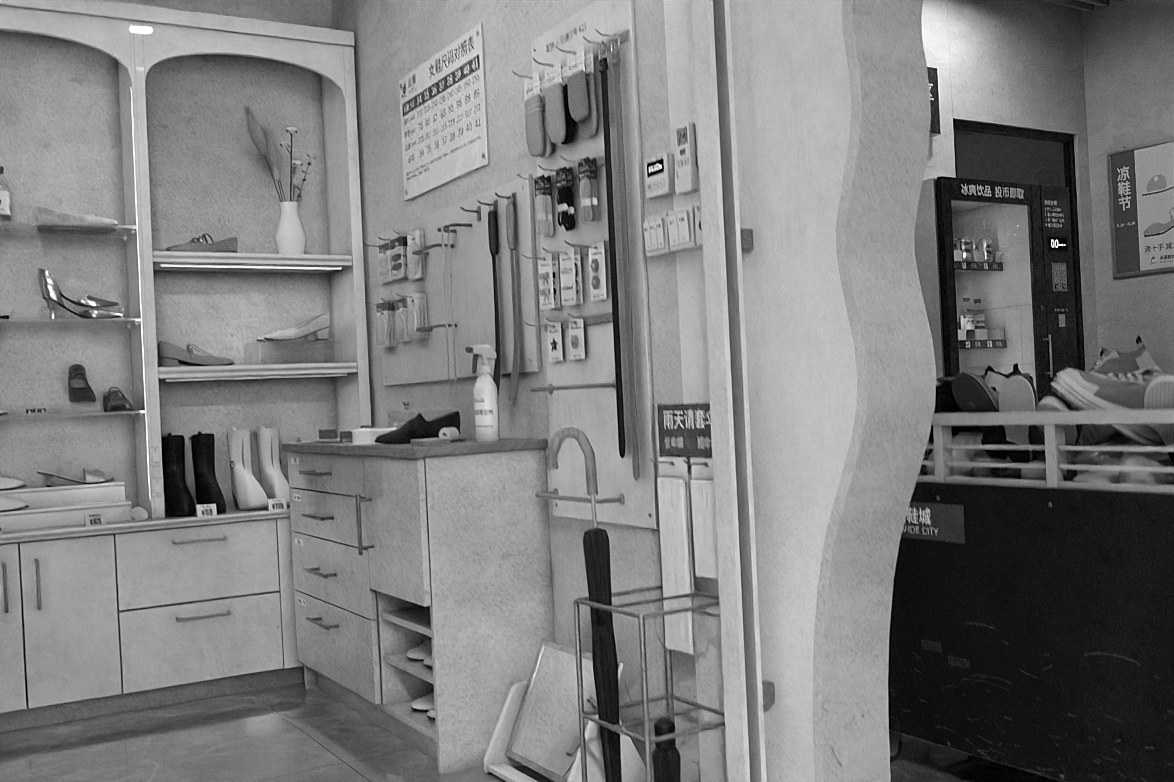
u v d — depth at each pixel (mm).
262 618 3778
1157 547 2097
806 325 2146
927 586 2578
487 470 2938
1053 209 5485
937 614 2556
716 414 2220
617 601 2757
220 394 4064
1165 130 6418
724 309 2190
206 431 4035
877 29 2036
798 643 2202
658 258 2551
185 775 2935
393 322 3865
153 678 3596
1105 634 2196
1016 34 6525
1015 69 6512
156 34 3733
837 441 2088
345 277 4137
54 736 3356
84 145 3849
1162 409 2084
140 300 3694
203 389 4034
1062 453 2300
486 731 2918
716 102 2193
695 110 2412
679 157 2429
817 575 2148
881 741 2229
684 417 2417
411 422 3195
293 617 3832
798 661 2204
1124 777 2172
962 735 2508
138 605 3579
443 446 2864
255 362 4131
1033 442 2437
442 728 2856
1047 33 6670
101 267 3868
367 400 4078
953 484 2502
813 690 2165
